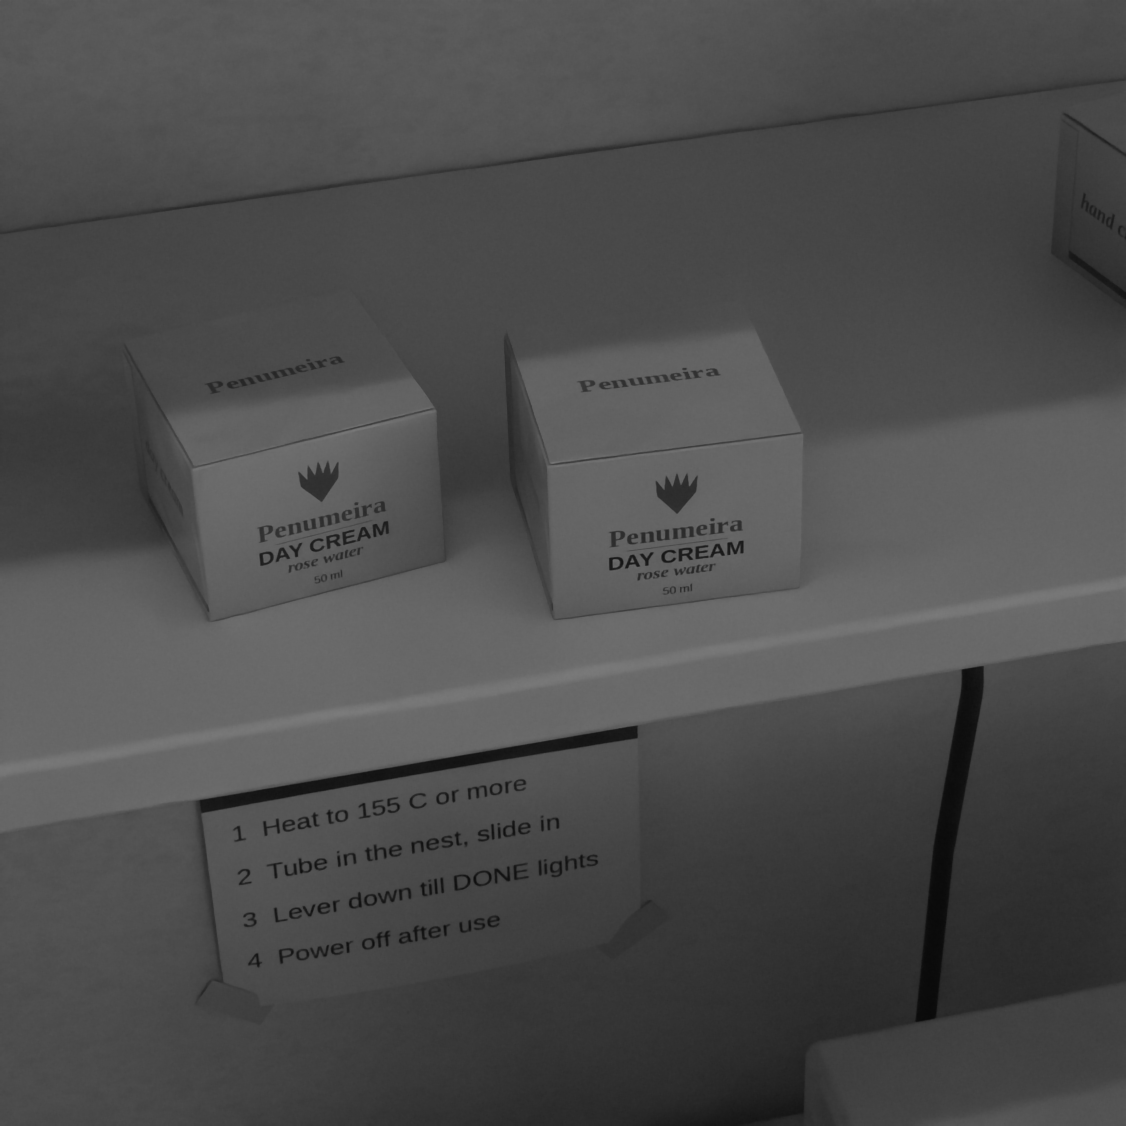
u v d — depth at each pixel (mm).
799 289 911
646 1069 1249
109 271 934
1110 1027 990
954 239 934
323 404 773
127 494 831
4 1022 1152
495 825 1150
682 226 946
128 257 941
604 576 770
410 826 1141
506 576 793
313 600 787
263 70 950
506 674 758
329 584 788
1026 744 1194
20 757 736
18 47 926
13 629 780
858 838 1202
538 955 1192
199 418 769
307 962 1167
